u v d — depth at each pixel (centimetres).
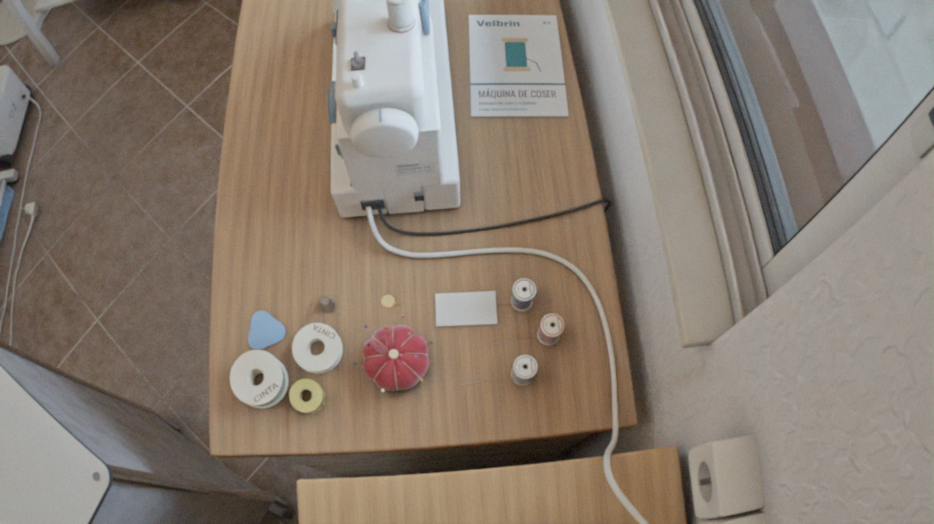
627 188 92.5
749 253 67.3
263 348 87.4
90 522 65.6
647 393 89.4
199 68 195.9
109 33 203.8
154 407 156.6
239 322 88.7
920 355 30.7
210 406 84.3
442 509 69.5
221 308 89.4
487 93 101.9
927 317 30.0
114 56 199.5
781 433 49.1
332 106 79.0
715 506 53.0
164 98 191.9
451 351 87.4
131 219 176.3
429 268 91.6
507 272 91.4
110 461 76.8
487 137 99.3
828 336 41.5
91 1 211.0
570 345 87.6
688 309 65.6
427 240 93.1
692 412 71.2
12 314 164.7
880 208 34.2
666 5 81.5
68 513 65.4
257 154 98.5
